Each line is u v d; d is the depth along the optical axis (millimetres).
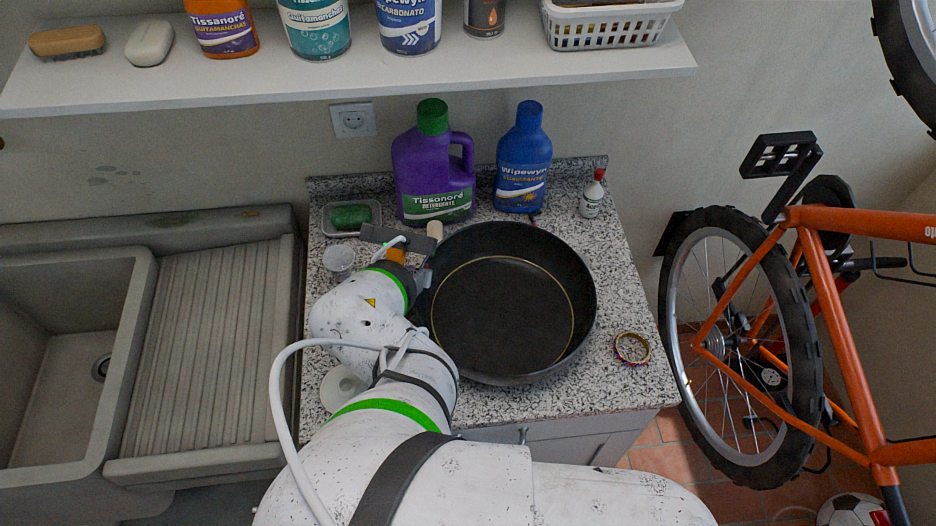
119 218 1276
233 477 1100
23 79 826
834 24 1092
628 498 359
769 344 2100
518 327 1100
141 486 1081
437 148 1070
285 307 1194
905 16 821
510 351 1071
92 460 1014
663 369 1061
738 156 1365
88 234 1250
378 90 835
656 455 1865
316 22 800
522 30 911
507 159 1135
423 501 343
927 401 1577
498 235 1169
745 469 1319
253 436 1059
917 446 854
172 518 1656
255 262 1281
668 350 1680
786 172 950
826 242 1084
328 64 856
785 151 905
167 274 1290
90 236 1248
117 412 1073
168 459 1016
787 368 1255
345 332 770
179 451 1057
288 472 370
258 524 353
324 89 825
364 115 1126
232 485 1709
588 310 1072
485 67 857
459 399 1023
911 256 886
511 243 1180
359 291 798
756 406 1963
